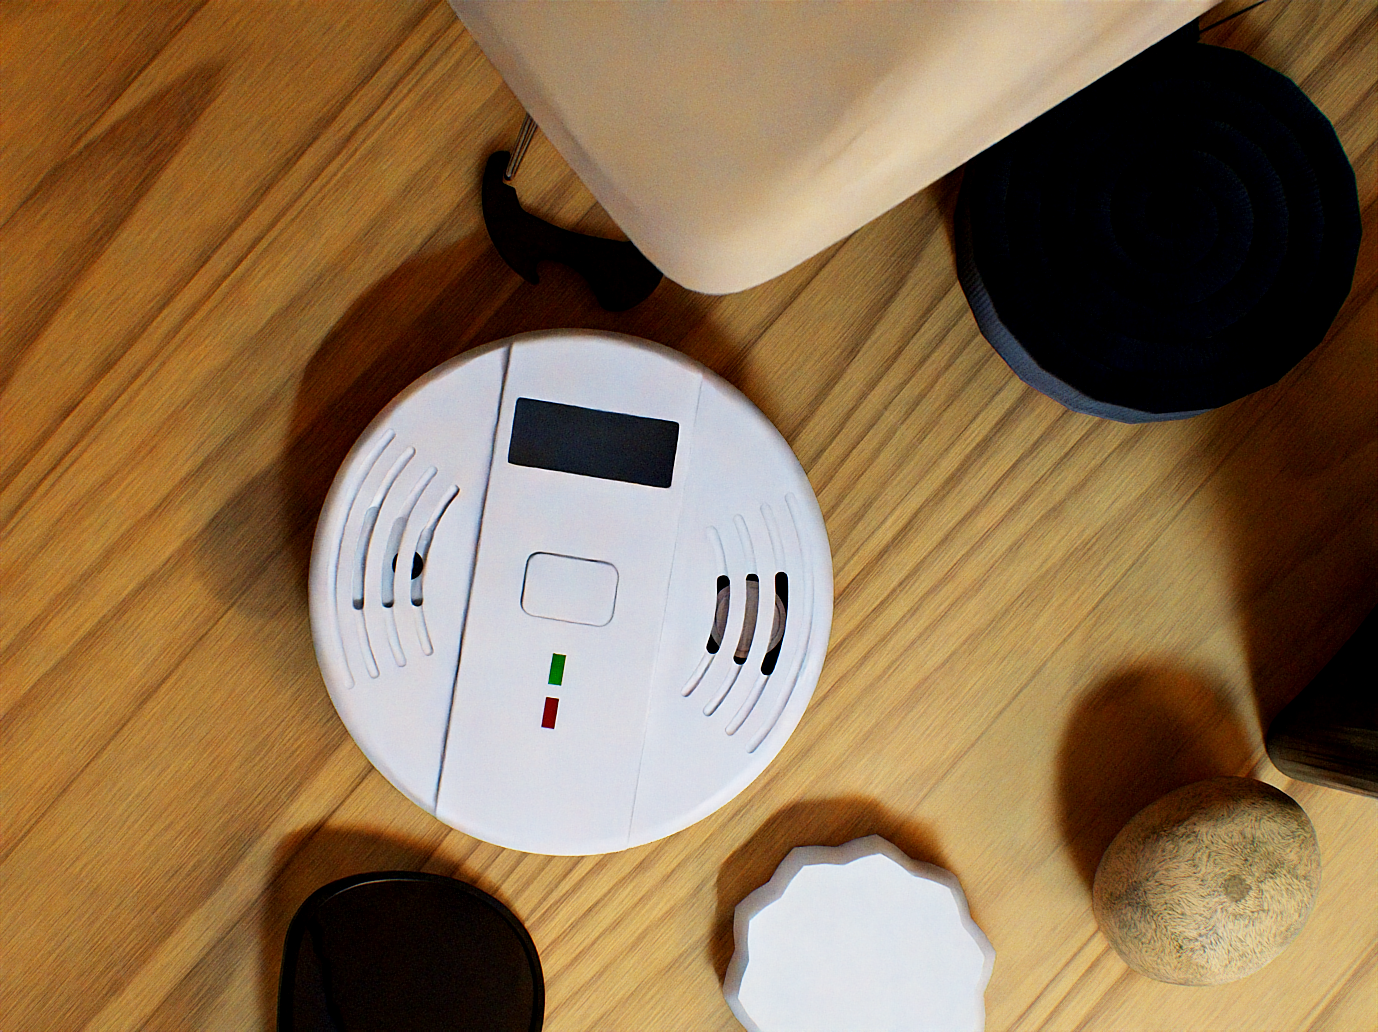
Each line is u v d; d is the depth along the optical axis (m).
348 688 0.535
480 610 0.534
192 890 0.569
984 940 0.555
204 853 0.569
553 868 0.570
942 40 0.143
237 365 0.573
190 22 0.576
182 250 0.574
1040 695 0.572
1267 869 0.522
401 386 0.574
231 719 0.570
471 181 0.575
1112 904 0.536
